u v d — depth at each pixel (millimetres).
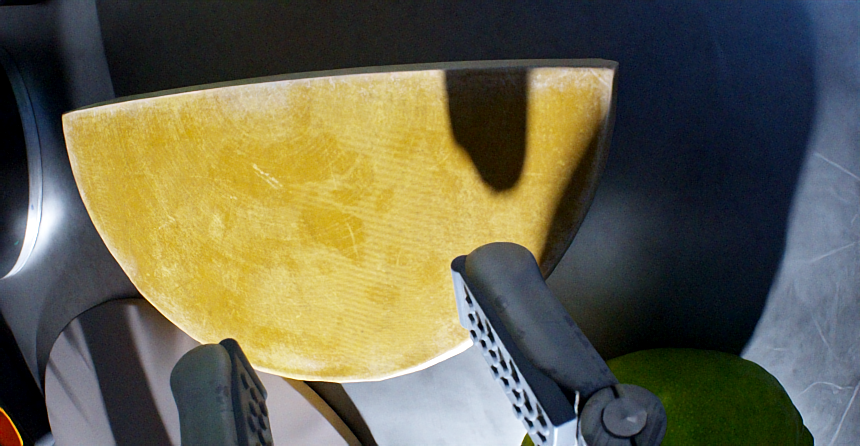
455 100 110
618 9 125
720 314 136
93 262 183
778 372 135
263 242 129
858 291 124
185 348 170
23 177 172
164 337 172
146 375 175
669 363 113
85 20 161
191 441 80
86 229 181
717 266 134
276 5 145
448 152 113
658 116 129
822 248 125
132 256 143
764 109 122
